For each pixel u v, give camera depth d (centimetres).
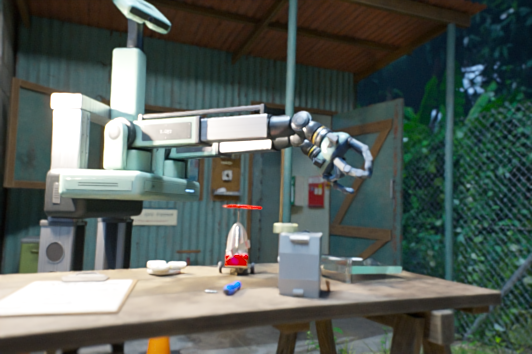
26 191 370.9
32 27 378.4
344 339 344.3
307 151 148.6
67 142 154.8
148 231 405.2
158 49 418.4
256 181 625.9
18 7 371.8
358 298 96.3
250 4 360.2
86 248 385.9
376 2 341.0
